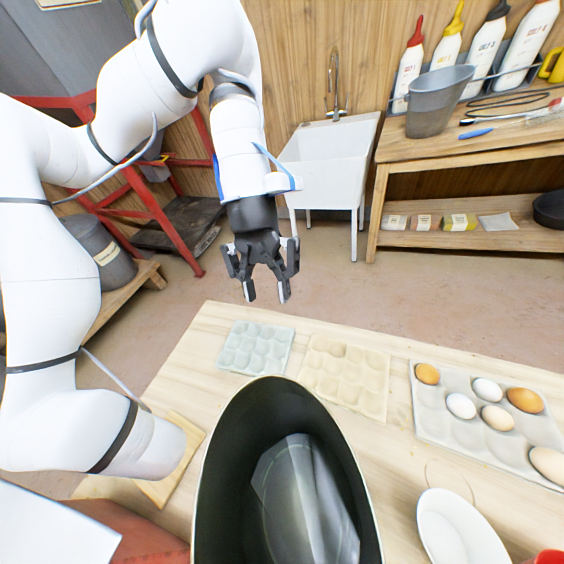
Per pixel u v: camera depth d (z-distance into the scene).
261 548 0.427
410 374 0.648
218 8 0.278
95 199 2.165
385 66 1.624
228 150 0.324
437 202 2.015
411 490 0.528
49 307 0.385
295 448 0.520
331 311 1.785
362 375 0.647
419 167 1.411
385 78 1.658
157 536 0.512
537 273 1.721
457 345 1.499
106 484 0.639
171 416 0.686
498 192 1.938
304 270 2.110
